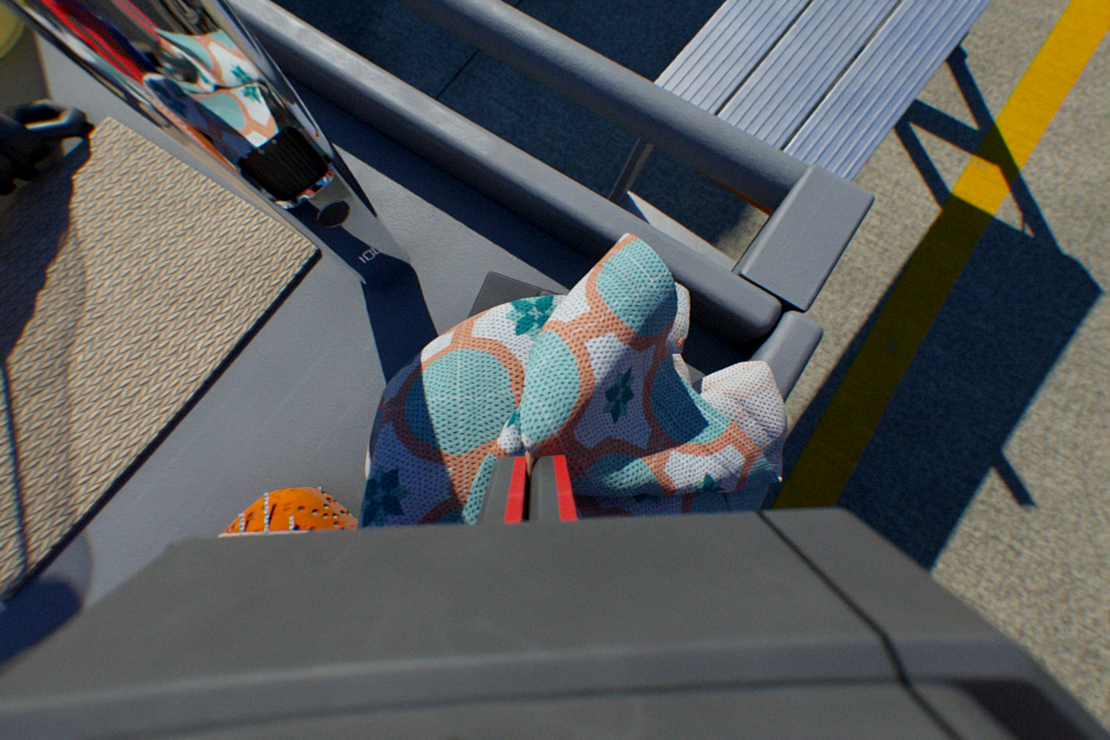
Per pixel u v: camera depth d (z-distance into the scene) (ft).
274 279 0.811
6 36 0.943
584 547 0.182
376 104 0.801
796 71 2.129
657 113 0.803
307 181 0.527
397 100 0.789
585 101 0.854
